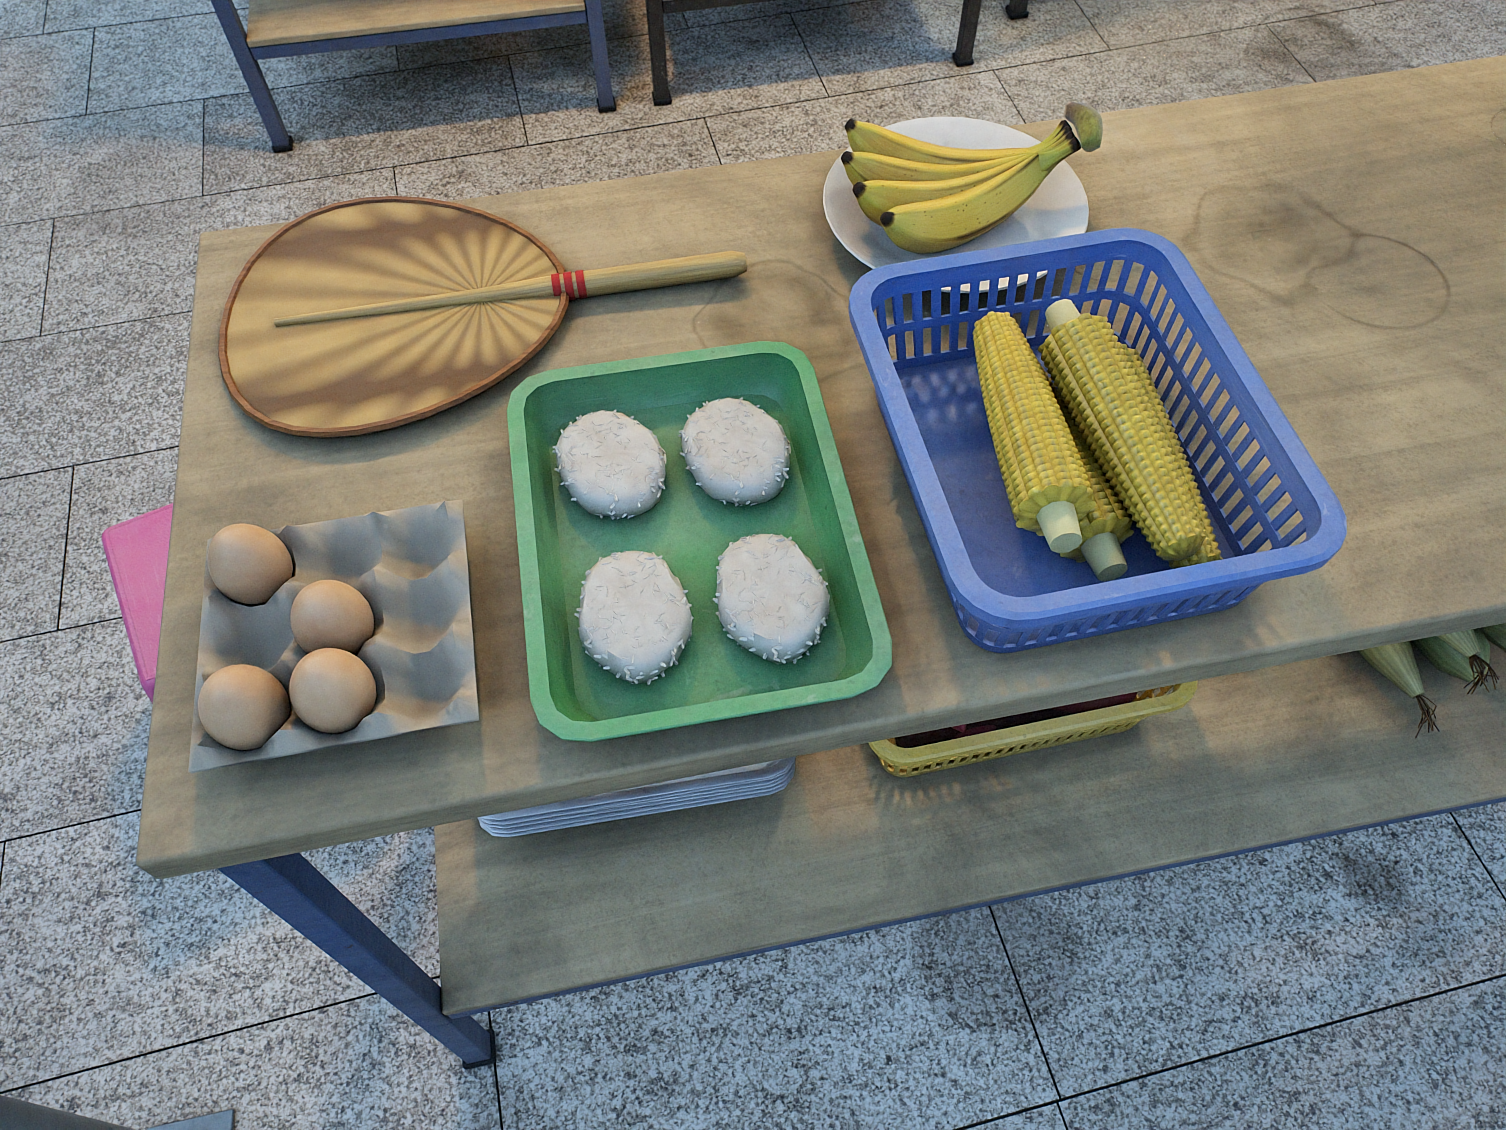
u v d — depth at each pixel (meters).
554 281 0.828
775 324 0.830
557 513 0.734
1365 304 0.837
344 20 1.987
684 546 0.719
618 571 0.680
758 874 1.119
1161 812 1.153
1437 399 0.786
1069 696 0.675
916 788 1.168
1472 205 0.896
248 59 1.981
